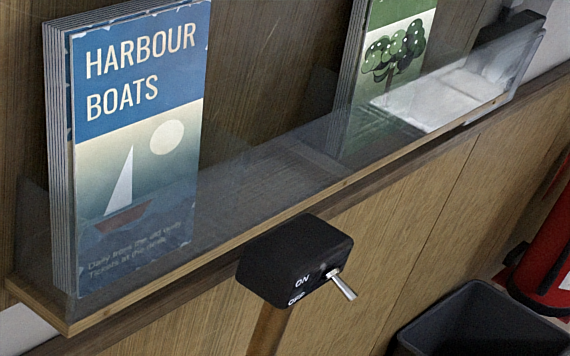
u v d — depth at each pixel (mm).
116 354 787
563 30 1230
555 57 1285
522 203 1706
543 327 1677
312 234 793
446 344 1847
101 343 725
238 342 1003
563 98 1427
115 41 475
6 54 452
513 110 1207
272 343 863
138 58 496
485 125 1152
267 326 846
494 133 1253
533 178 1638
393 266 1294
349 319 1295
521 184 1594
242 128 683
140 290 586
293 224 799
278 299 765
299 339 1172
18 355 685
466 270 1706
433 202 1241
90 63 469
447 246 1467
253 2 588
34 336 685
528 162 1526
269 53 643
